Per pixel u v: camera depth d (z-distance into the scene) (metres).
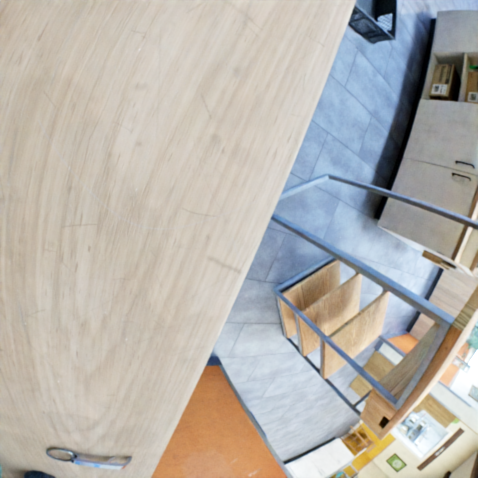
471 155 1.048
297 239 1.406
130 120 0.092
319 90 0.124
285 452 3.314
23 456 0.119
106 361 0.127
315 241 0.822
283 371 1.920
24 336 0.098
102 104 0.084
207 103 0.103
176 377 0.156
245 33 0.096
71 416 0.129
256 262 1.333
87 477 0.166
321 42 0.113
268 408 2.128
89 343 0.118
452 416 1.698
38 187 0.083
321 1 0.102
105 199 0.099
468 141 1.065
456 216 0.704
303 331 1.344
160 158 0.104
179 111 0.099
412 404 0.601
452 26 1.080
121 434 0.157
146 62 0.085
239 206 0.130
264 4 0.092
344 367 2.553
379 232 1.791
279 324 1.626
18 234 0.084
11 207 0.079
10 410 0.104
